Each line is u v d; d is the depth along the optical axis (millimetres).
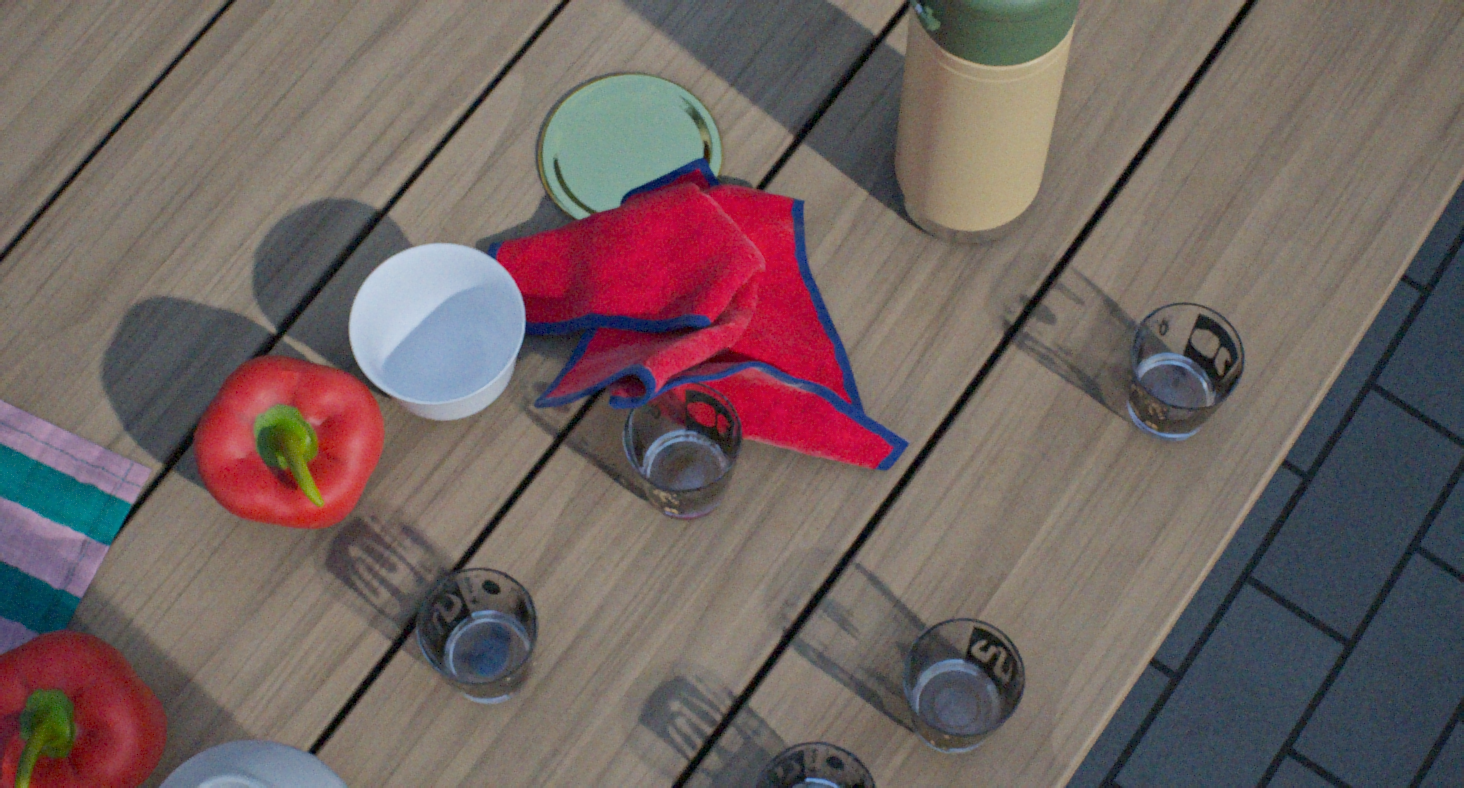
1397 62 1210
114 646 1095
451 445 1132
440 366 1139
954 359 1148
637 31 1217
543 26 1227
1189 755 1846
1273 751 1847
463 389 1134
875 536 1114
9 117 1200
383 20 1220
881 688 1087
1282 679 1869
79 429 1136
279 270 1167
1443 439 1945
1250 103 1200
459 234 1174
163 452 1131
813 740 1078
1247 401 1139
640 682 1088
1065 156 1189
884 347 1150
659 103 1199
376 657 1094
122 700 1016
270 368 1070
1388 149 1191
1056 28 997
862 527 1119
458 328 1144
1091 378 1144
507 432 1135
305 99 1203
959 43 1001
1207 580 1900
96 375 1146
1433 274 2002
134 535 1115
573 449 1131
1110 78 1206
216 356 1150
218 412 1064
